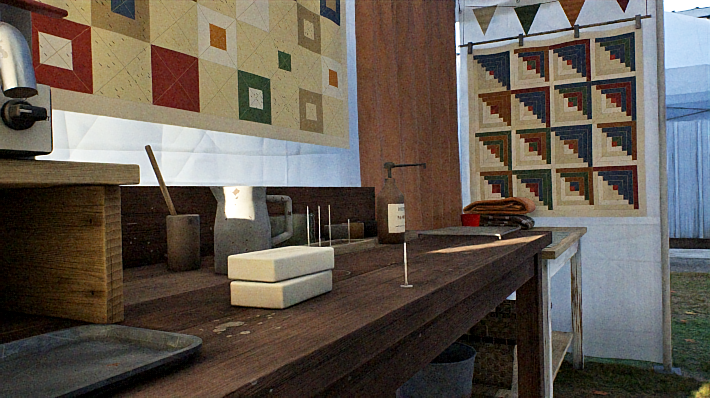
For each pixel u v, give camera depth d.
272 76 1.541
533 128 2.977
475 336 2.025
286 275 0.634
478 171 3.125
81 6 1.015
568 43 2.880
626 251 2.842
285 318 0.569
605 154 2.803
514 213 2.698
